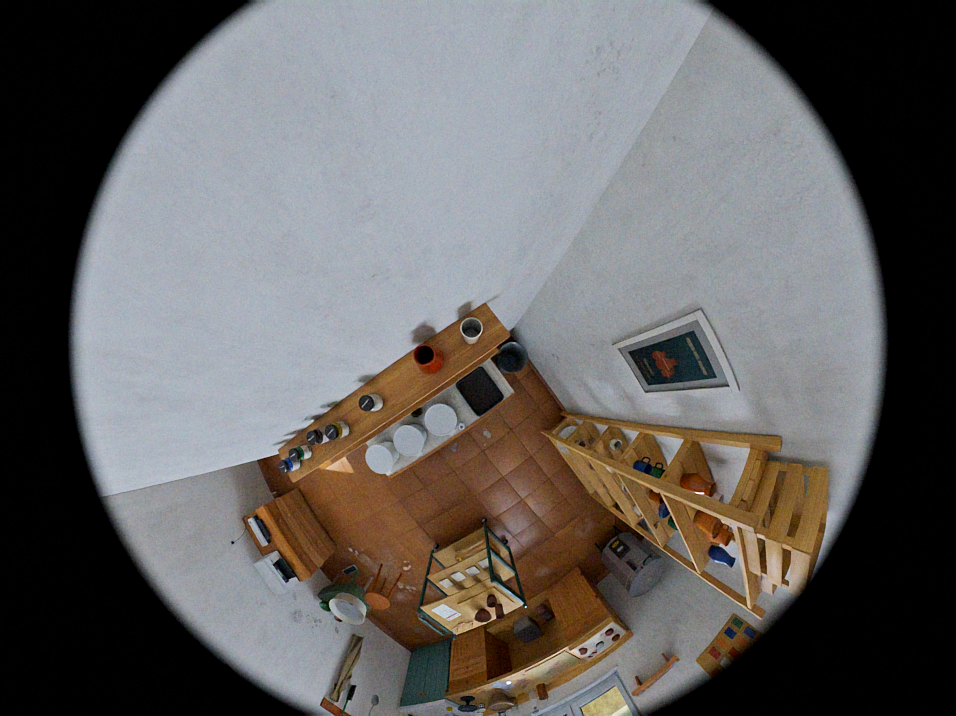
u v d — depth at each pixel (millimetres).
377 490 1650
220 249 82
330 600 741
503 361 2124
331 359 377
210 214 58
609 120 196
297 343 260
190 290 74
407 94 89
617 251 571
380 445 1110
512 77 103
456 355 685
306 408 461
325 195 130
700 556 332
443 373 666
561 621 792
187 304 76
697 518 395
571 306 1005
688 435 545
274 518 940
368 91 71
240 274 114
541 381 2090
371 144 116
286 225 123
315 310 243
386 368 658
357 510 1545
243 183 65
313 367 346
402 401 631
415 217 235
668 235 372
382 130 109
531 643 798
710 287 327
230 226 78
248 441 322
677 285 427
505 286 733
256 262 122
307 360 314
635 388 847
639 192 368
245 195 73
